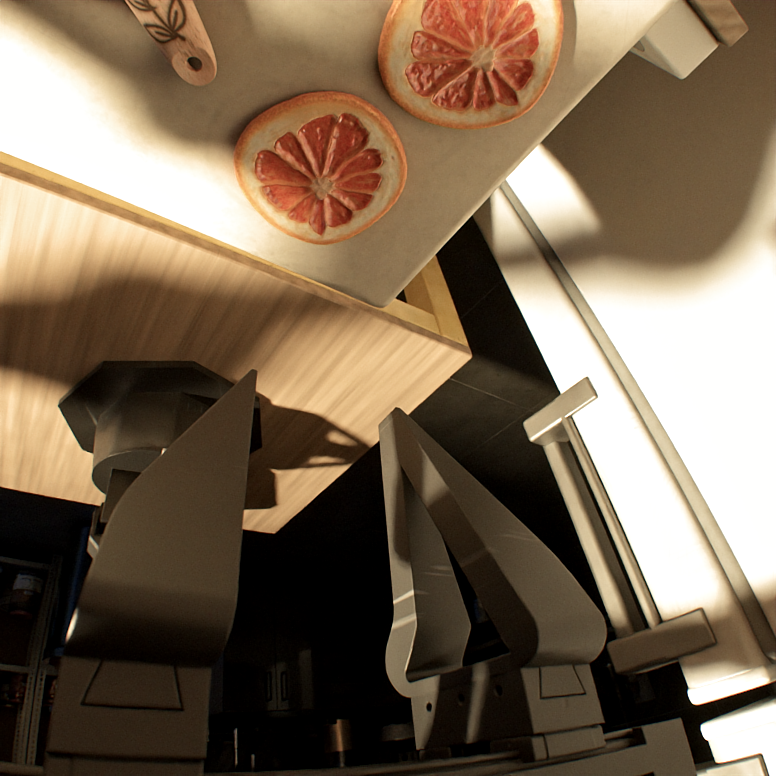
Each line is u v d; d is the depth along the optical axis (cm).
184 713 6.0
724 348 35.6
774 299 33.5
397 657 12.1
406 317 50.9
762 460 31.2
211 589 6.6
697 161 41.9
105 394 49.1
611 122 52.2
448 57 18.8
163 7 15.3
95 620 5.7
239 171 21.3
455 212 25.1
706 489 33.7
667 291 41.0
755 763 24.5
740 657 28.1
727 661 28.7
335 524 264.4
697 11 25.8
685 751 9.6
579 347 47.0
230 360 49.0
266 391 53.3
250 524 77.3
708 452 34.4
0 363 45.0
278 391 53.6
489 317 160.2
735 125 39.5
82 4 15.6
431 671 12.1
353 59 18.9
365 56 18.8
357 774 6.9
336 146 21.3
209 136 20.5
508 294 153.5
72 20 16.0
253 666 261.0
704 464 34.3
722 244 38.0
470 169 23.3
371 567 322.4
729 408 34.1
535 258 55.7
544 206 57.1
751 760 24.7
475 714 9.5
